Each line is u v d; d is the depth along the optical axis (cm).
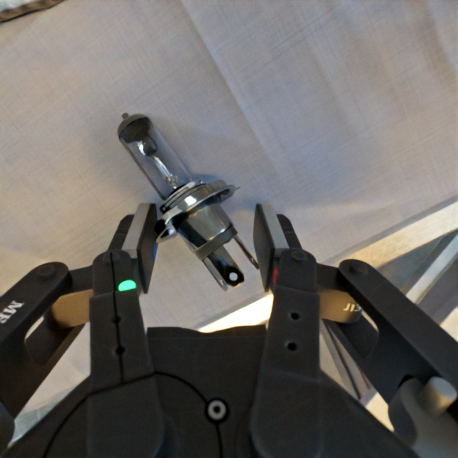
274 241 11.0
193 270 16.5
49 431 5.6
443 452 6.1
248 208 15.2
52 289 8.5
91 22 13.1
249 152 14.4
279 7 12.5
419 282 88.4
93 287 8.6
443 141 13.7
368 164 14.2
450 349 7.2
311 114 13.7
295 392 5.5
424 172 14.2
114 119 14.3
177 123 14.2
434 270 87.0
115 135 14.5
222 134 14.2
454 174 14.1
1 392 7.3
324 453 5.4
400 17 12.4
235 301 16.9
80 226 16.1
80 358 18.9
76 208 15.8
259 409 5.2
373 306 8.3
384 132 13.7
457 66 12.8
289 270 9.5
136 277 10.4
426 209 14.7
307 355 6.4
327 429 5.7
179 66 13.4
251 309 17.2
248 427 5.6
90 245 16.4
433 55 12.7
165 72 13.5
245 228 15.6
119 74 13.7
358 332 9.9
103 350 6.4
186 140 14.4
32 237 16.5
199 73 13.5
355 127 13.8
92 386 5.7
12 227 16.4
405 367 7.6
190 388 6.3
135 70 13.6
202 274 16.5
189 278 16.7
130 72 13.6
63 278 8.9
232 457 5.3
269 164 14.5
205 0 12.6
